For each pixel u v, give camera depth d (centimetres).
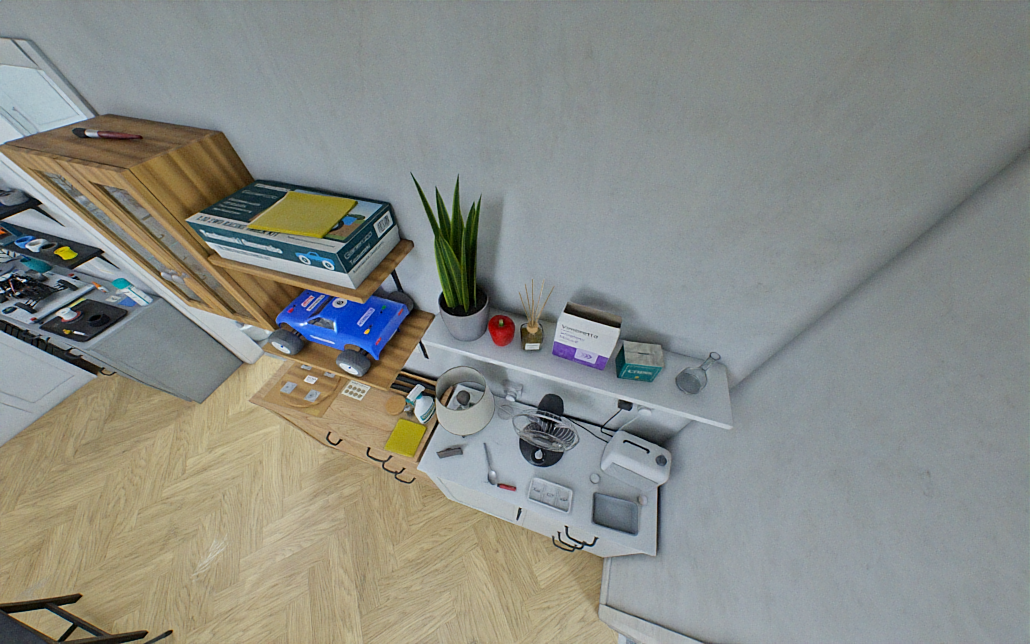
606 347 80.4
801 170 51.3
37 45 80.5
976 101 40.4
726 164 53.9
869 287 59.9
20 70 194.4
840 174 50.2
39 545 182.6
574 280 84.4
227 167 86.1
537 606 167.9
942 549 40.1
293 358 104.6
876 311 57.3
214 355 241.0
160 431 226.4
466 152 66.6
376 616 164.7
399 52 56.4
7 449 217.2
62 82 85.8
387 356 105.5
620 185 62.0
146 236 86.9
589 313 80.8
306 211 78.5
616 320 79.0
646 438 142.5
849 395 58.2
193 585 171.9
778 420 74.5
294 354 103.0
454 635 160.4
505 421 146.4
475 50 52.7
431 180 74.6
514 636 160.4
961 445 40.9
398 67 58.3
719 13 41.4
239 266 83.6
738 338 82.0
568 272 82.9
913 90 41.3
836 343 64.0
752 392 87.1
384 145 71.4
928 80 40.3
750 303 73.0
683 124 51.5
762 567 67.9
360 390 159.9
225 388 249.2
